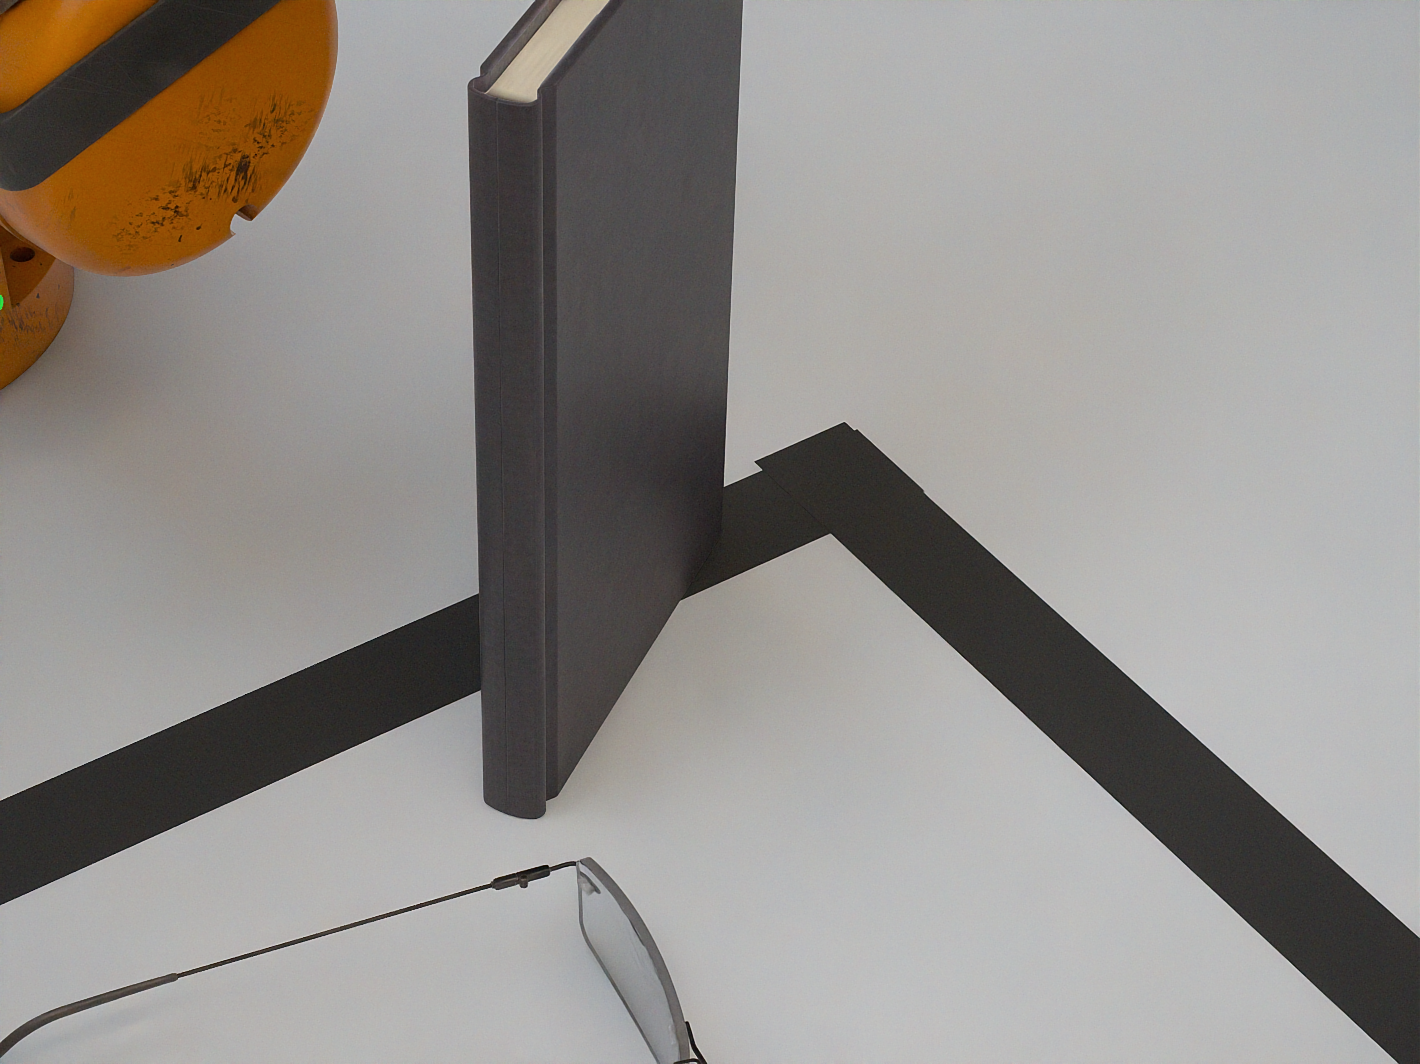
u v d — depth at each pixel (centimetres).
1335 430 92.5
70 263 76.2
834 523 89.2
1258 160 101.5
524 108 67.9
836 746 83.3
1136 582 87.9
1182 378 94.0
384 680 84.5
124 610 86.1
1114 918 79.4
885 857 80.6
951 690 84.8
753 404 92.7
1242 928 79.3
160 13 73.5
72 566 87.3
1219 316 96.0
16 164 73.1
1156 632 86.5
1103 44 105.8
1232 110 103.4
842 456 91.1
